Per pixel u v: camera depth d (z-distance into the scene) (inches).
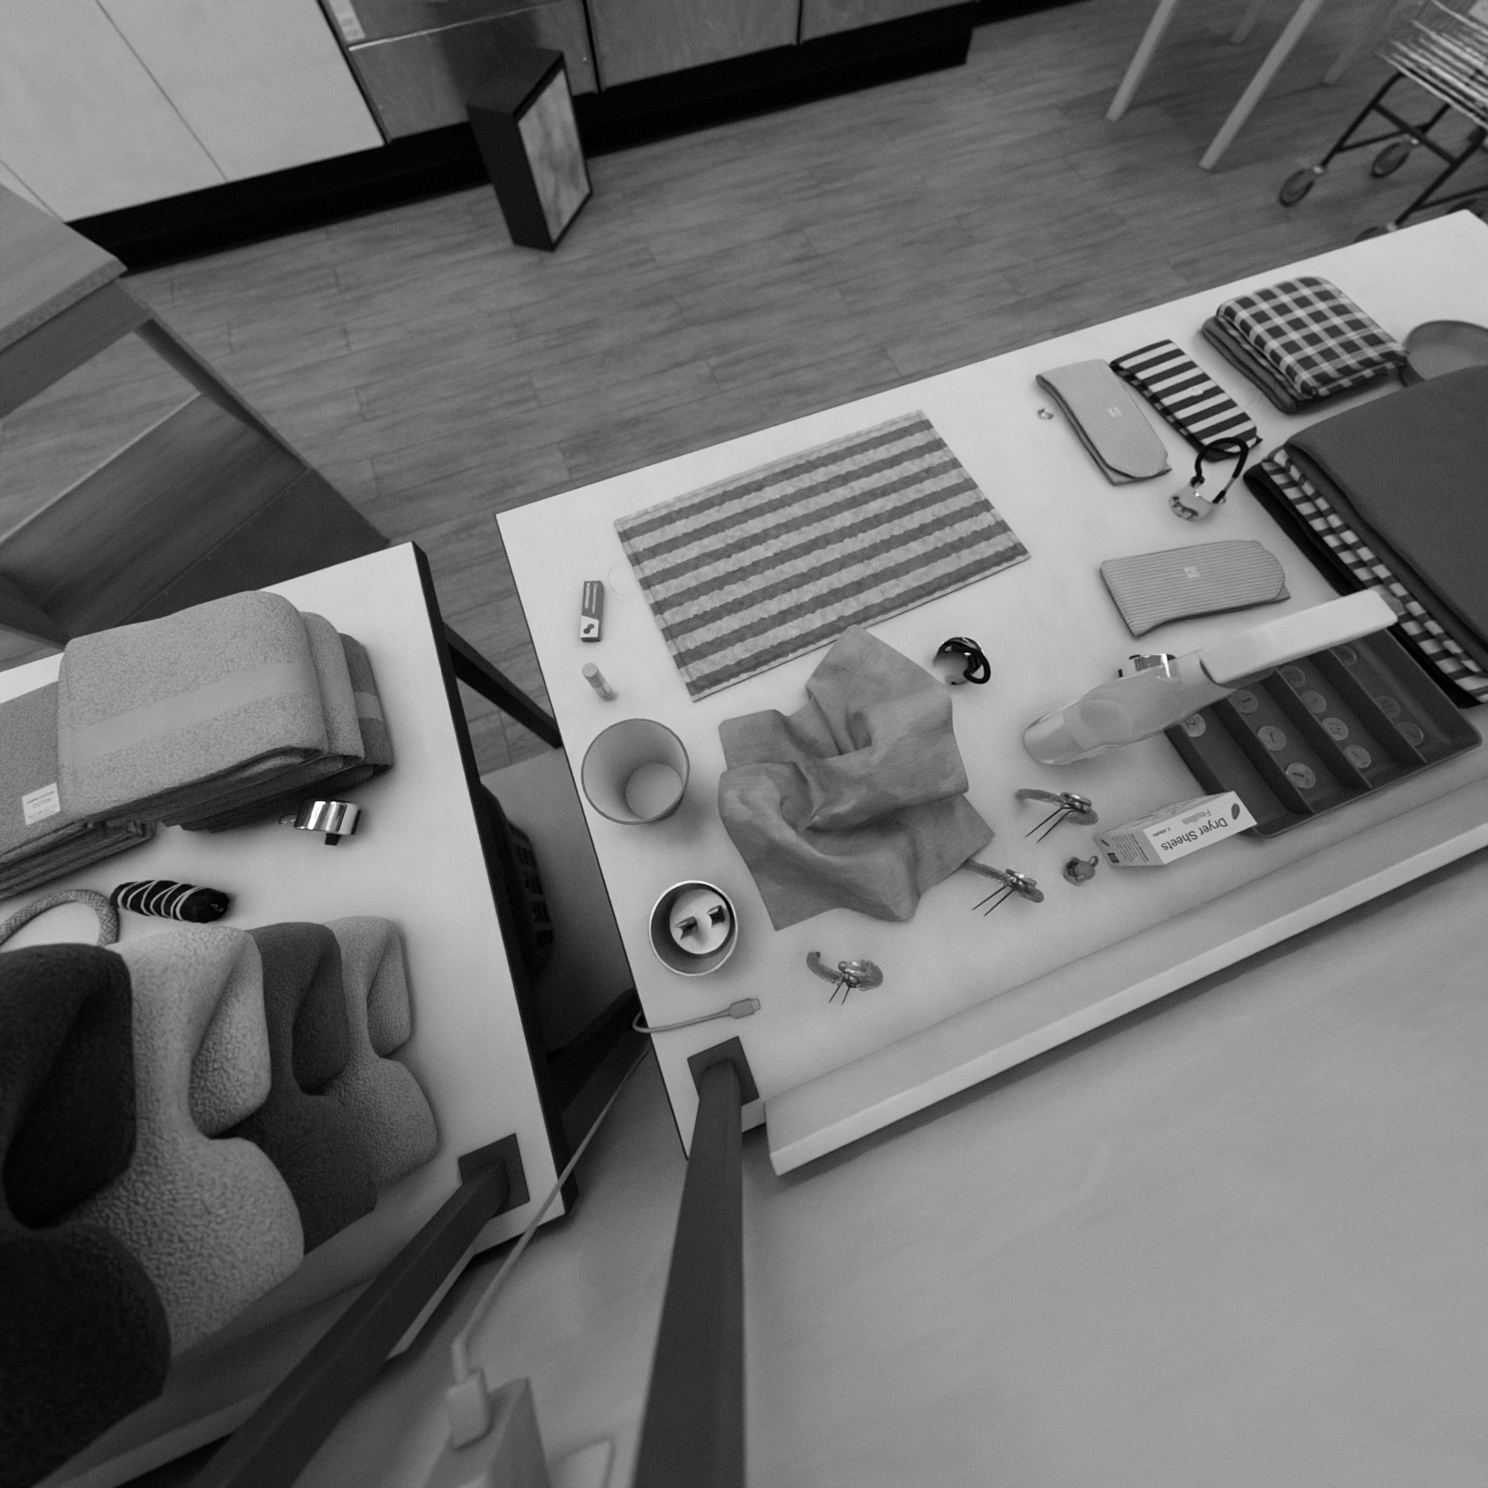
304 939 14.94
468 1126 17.04
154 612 47.67
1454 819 17.26
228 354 76.18
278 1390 9.26
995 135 89.53
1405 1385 5.86
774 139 90.36
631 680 21.93
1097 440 24.90
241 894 19.49
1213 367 26.89
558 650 22.44
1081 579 23.07
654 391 72.26
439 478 68.13
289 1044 13.46
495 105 67.60
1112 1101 12.22
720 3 79.25
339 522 56.74
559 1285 13.70
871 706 18.36
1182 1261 8.10
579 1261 14.40
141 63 65.84
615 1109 25.58
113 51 64.38
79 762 16.09
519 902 31.51
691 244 81.96
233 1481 7.68
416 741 21.26
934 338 74.47
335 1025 14.85
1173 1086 11.91
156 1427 12.68
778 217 83.65
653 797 20.15
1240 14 100.44
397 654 22.53
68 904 19.49
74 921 19.29
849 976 16.05
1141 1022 14.93
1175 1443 6.14
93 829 18.36
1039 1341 7.79
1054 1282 8.57
